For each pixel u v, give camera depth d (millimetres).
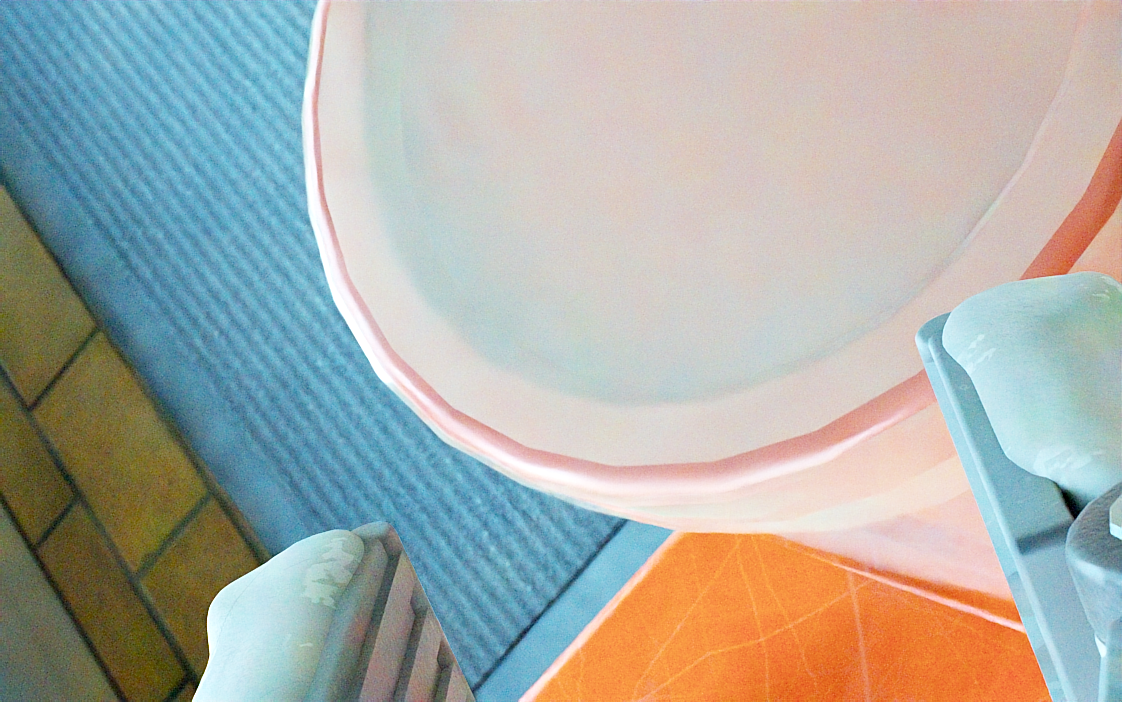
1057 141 250
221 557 1813
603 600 1608
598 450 272
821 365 258
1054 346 140
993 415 135
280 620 148
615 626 513
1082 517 118
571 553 1627
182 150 1939
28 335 1996
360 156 303
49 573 1886
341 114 307
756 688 491
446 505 1697
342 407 1774
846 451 256
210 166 1916
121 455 1900
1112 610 113
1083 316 143
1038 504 123
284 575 153
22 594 1820
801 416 258
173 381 1883
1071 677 123
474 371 284
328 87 310
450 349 287
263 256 1859
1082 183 247
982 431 135
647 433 268
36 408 1968
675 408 267
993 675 463
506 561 1656
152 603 1840
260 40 1922
